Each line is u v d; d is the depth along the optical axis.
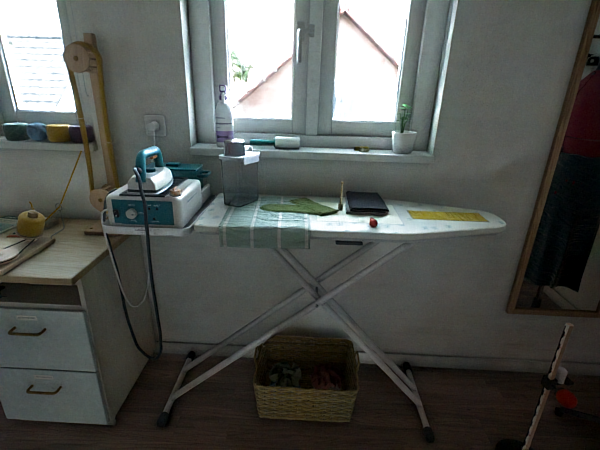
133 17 1.383
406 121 1.484
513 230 1.626
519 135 1.479
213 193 1.623
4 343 1.341
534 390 1.778
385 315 1.815
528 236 1.613
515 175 1.538
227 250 1.722
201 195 1.445
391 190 1.584
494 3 1.318
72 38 1.497
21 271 1.225
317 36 1.456
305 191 1.602
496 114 1.453
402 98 1.556
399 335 1.855
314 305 1.423
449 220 1.327
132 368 1.658
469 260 1.688
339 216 1.332
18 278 1.199
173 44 1.411
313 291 1.449
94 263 1.319
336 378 1.659
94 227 1.538
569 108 1.412
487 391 1.764
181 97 1.481
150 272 1.243
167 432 1.516
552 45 1.358
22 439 1.470
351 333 1.511
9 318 1.299
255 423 1.566
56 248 1.391
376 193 1.526
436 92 1.508
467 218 1.350
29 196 1.666
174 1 1.358
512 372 1.885
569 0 1.305
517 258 1.674
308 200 1.482
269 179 1.589
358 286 1.762
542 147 1.492
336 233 1.209
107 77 1.465
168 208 1.207
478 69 1.398
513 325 1.805
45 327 1.307
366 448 1.474
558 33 1.343
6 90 1.614
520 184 1.550
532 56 1.374
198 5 1.435
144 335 1.770
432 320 1.814
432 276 1.726
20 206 1.686
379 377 1.829
